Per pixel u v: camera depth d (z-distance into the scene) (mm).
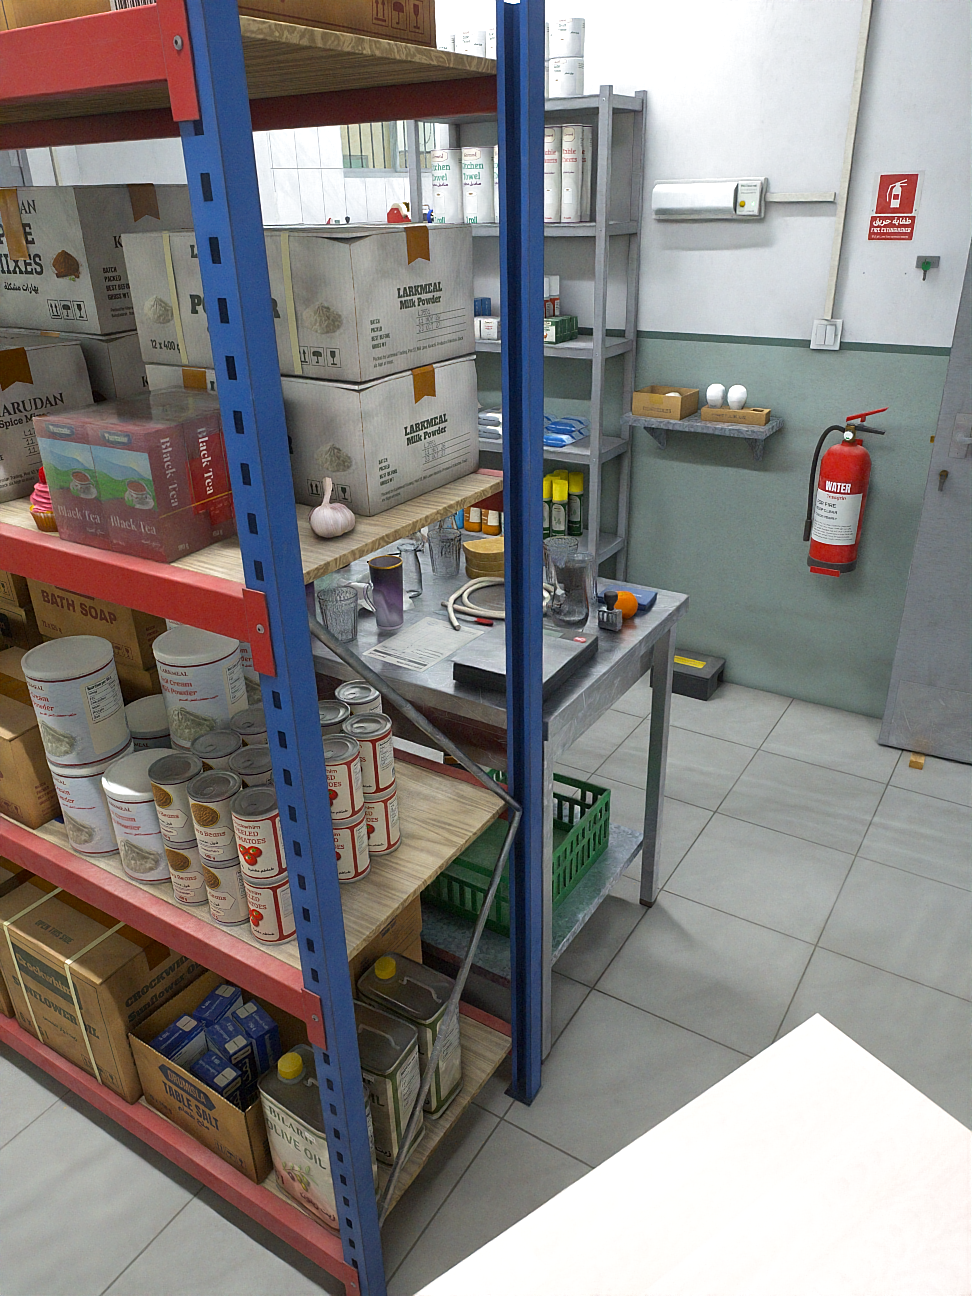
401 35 1071
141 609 1097
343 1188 1386
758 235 2854
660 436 3249
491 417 3327
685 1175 991
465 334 1314
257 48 899
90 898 1472
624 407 3269
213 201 807
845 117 2616
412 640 1894
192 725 1443
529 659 1471
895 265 2689
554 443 3231
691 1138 1029
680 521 3353
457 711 1697
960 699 2886
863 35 2504
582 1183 986
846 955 2249
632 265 3064
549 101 2772
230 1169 1640
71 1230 1691
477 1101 1913
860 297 2769
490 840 2348
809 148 2692
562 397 3416
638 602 1997
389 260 1142
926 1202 958
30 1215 1718
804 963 2229
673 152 2893
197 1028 1727
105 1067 1753
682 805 2811
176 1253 1650
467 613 2004
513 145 1208
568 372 3365
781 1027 2062
